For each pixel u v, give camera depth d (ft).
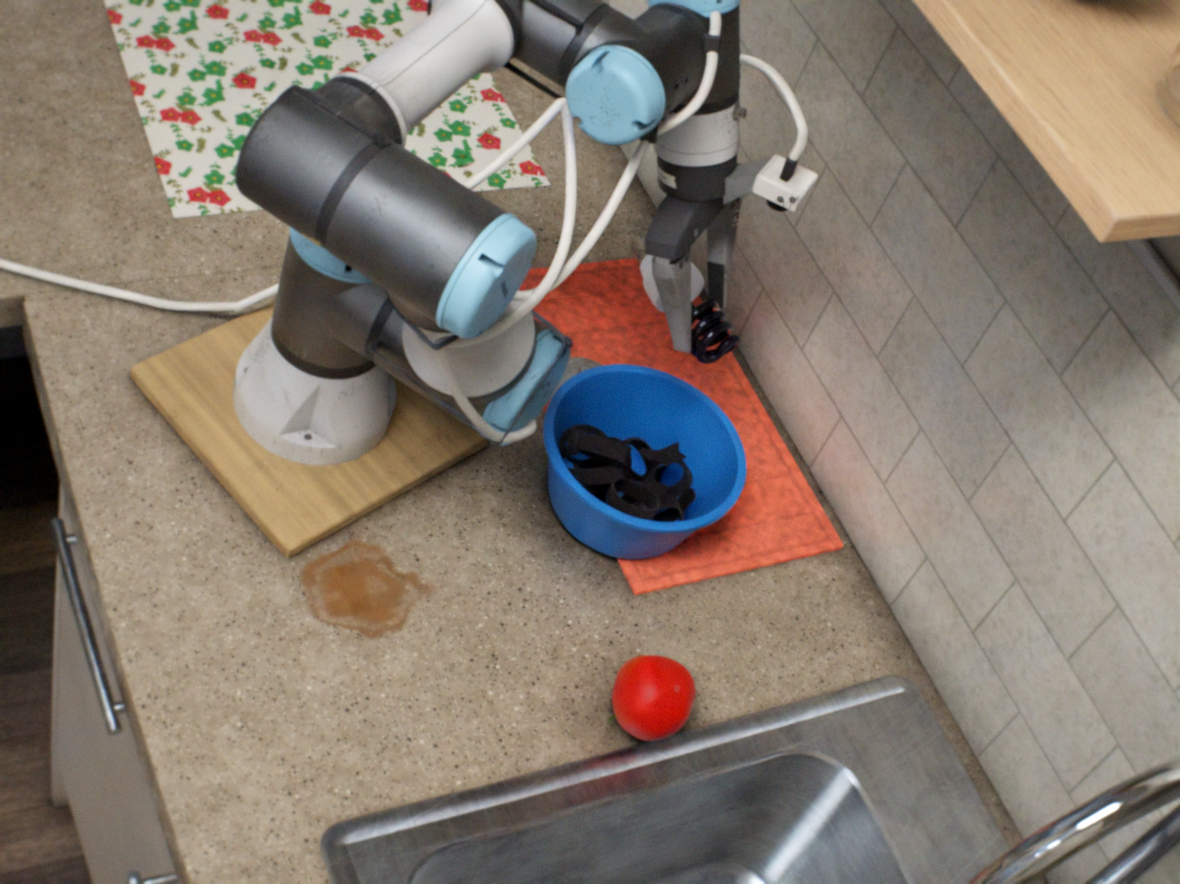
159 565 3.790
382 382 4.074
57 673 5.522
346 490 4.063
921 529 4.293
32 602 6.856
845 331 4.463
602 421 4.426
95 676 3.928
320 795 3.548
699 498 4.384
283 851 3.430
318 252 3.649
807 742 4.071
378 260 2.957
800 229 4.577
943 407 4.148
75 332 4.151
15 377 7.332
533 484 4.337
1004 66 2.801
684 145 3.750
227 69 5.012
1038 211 3.752
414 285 2.950
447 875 3.674
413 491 4.190
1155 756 3.647
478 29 3.333
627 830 3.949
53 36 4.858
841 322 4.473
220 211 4.603
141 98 4.801
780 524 4.518
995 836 4.057
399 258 2.936
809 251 4.555
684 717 3.815
